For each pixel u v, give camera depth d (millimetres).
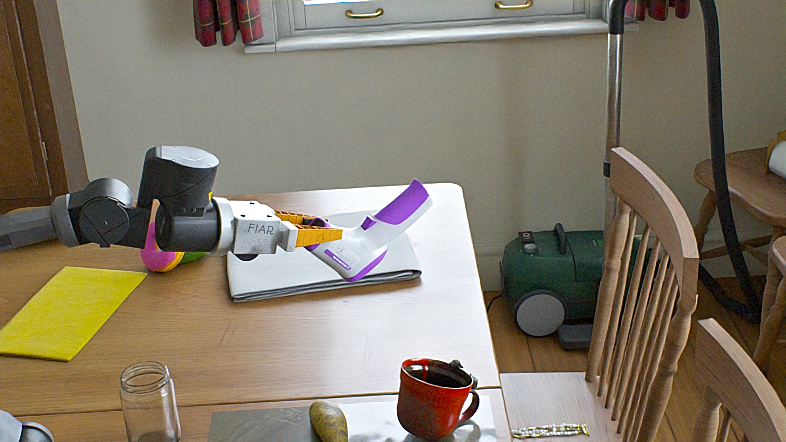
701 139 3330
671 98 3274
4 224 1215
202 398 1708
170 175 1213
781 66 3242
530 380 2253
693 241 1764
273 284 1976
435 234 2159
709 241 3453
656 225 1957
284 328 1878
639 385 1986
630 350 2058
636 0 3022
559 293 3210
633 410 2010
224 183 3346
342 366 1767
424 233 2165
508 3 3203
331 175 3345
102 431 1646
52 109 3006
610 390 2141
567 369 3098
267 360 1793
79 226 1216
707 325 1543
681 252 1759
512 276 3226
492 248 3449
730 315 3306
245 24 3008
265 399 1698
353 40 3147
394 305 1927
